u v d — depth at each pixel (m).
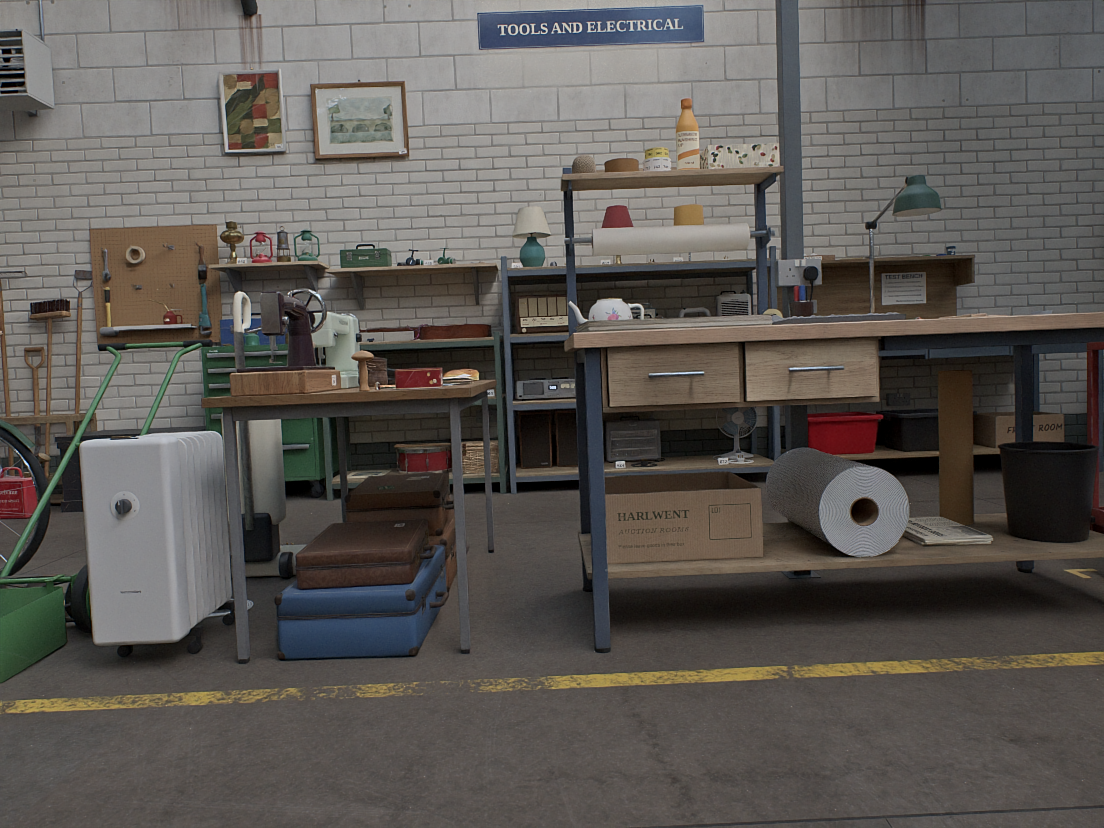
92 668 2.085
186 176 5.123
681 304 5.217
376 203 5.153
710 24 5.119
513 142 5.143
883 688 1.764
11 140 5.096
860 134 5.173
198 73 5.089
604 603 2.042
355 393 2.003
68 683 1.987
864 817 1.275
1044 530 2.234
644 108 5.142
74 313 5.160
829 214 5.198
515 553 3.190
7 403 5.099
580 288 5.200
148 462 2.015
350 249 4.882
